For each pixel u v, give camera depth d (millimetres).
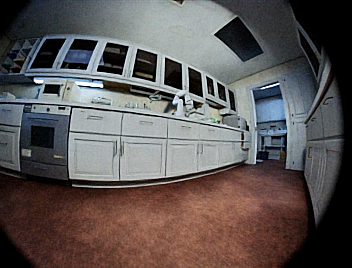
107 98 1497
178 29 1289
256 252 187
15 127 498
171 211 664
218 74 2406
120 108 966
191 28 1230
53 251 157
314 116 313
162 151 1140
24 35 605
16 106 500
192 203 766
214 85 2109
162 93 1706
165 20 1131
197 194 924
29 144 577
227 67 2040
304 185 494
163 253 304
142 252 304
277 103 2318
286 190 584
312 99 725
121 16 1023
